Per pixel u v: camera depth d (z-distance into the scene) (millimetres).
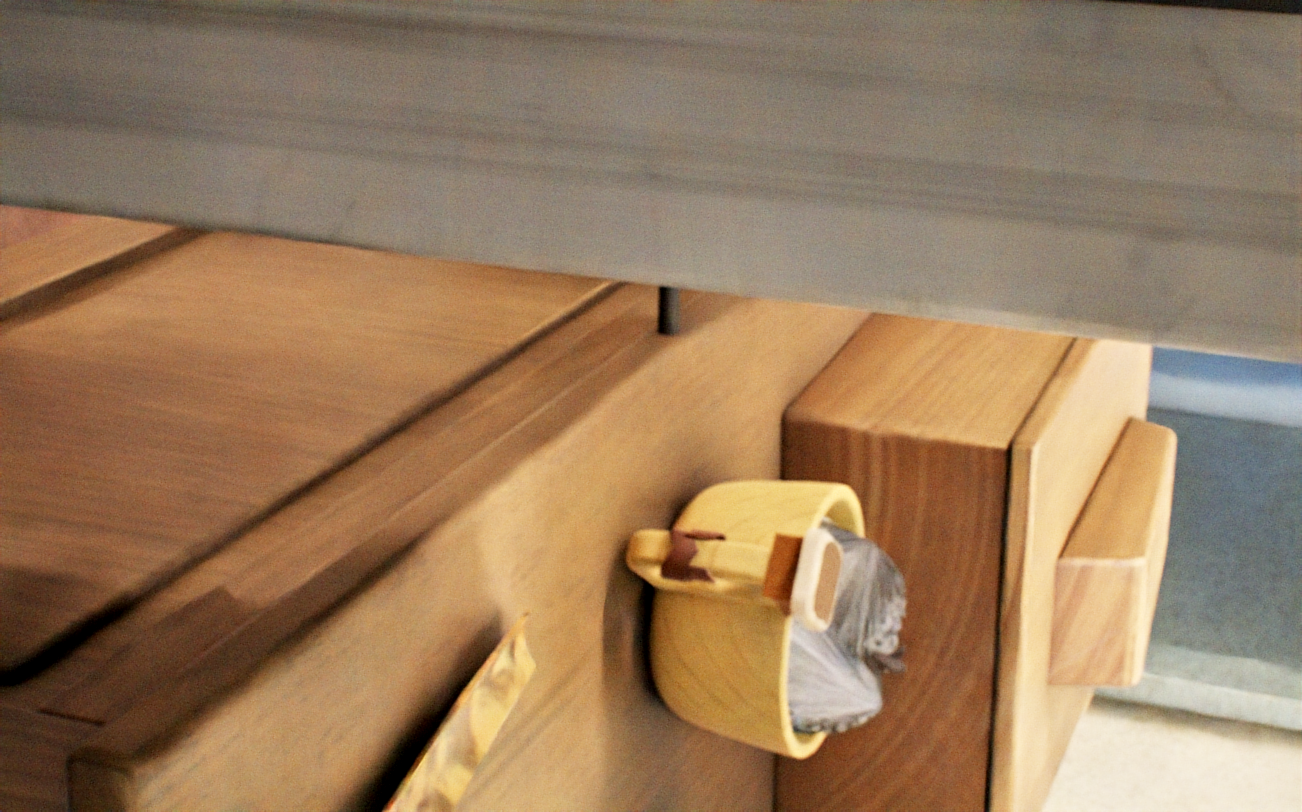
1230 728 1498
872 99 403
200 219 471
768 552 801
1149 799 1402
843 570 883
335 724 630
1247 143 381
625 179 429
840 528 892
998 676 1009
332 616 624
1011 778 1024
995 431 984
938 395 1025
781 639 830
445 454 834
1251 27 372
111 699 636
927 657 1021
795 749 863
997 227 405
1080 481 1088
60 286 1059
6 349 958
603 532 812
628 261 437
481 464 738
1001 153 398
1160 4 374
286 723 603
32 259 1083
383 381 927
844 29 398
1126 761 1450
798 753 868
